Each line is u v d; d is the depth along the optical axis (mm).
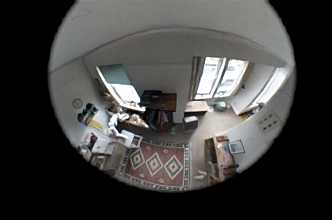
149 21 301
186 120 1404
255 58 594
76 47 191
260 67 998
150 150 1088
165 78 943
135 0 95
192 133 1576
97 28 159
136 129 1672
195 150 1058
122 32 395
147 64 815
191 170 524
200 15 223
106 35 316
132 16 190
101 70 1017
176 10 192
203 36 594
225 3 89
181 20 322
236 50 611
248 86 1477
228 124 1542
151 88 1082
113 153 684
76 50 238
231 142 616
